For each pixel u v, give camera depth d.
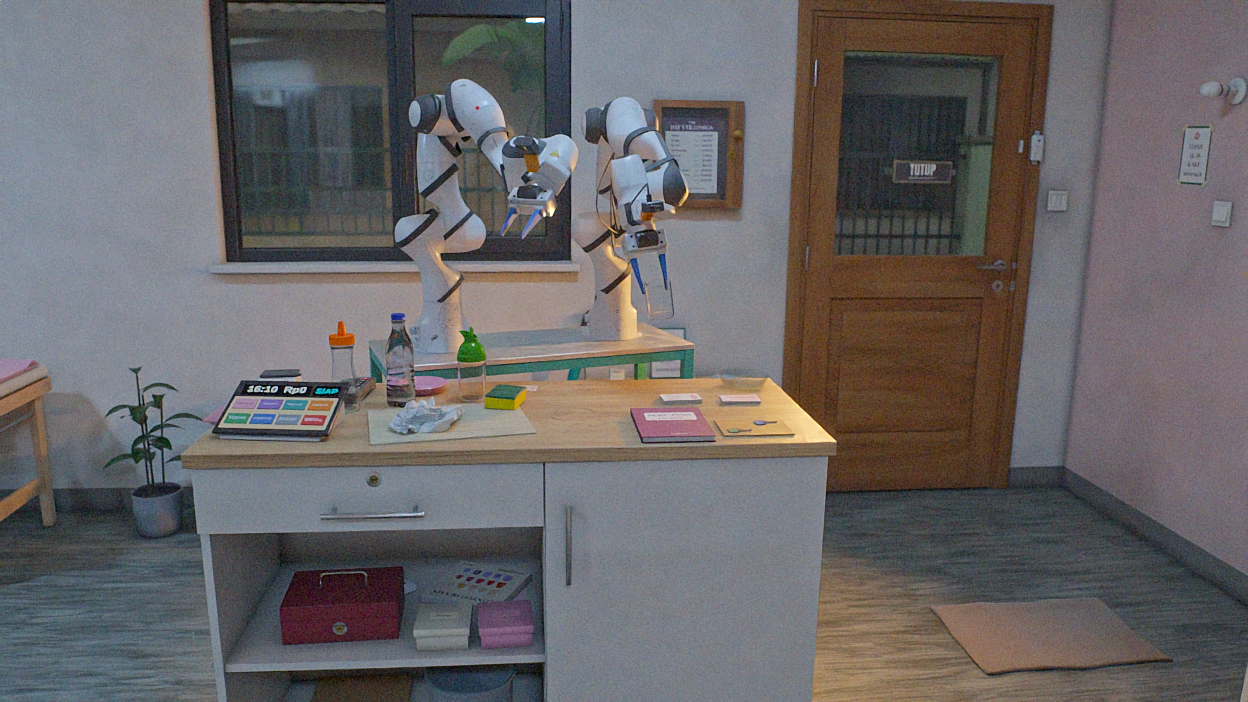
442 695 2.022
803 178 3.753
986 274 3.928
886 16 3.658
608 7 3.552
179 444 3.751
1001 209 3.873
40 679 2.548
